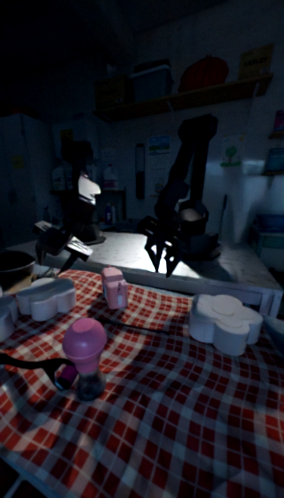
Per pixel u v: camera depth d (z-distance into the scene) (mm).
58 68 2325
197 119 554
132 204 2436
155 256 413
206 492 155
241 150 1815
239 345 274
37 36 1918
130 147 2236
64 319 370
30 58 2227
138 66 1728
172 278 534
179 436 191
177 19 1734
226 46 1654
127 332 335
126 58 1922
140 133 2153
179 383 244
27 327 348
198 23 1685
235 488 157
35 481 165
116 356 285
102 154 2405
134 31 1861
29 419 205
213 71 1563
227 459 174
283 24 1485
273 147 1715
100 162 2450
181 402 220
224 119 1806
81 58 2181
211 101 1750
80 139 2213
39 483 163
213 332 298
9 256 511
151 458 175
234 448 182
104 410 213
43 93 2506
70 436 190
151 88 1749
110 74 1941
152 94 1765
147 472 166
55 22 1762
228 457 175
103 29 1584
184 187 526
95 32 1614
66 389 234
